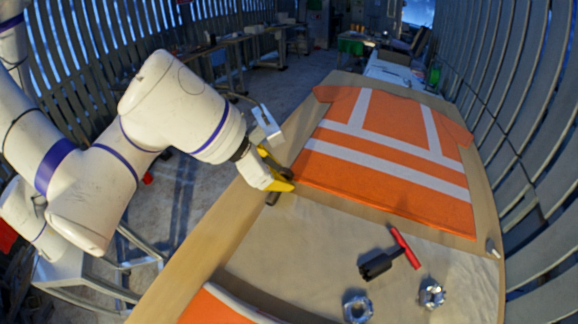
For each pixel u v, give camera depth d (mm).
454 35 806
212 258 351
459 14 673
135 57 1641
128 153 224
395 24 3337
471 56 611
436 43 1215
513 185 306
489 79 467
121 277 878
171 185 1550
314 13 4180
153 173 1663
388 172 479
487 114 494
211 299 243
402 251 312
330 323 260
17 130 88
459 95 778
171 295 293
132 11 1312
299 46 4222
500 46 346
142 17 1459
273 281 319
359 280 307
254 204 439
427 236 348
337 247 357
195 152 261
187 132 227
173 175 1632
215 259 350
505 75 351
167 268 331
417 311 244
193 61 2381
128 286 931
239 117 281
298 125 647
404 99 785
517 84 289
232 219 413
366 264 299
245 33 2406
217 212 427
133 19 1378
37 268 300
